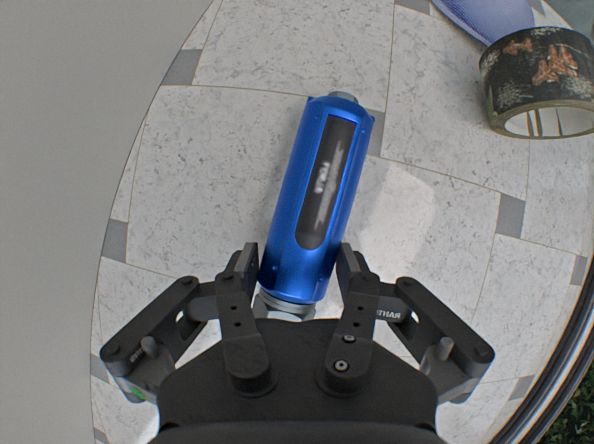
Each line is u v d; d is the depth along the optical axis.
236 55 0.167
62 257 0.132
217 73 0.168
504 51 0.105
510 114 0.121
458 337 0.075
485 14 0.131
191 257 0.179
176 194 0.175
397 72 0.167
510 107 0.114
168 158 0.174
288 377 0.066
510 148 0.169
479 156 0.170
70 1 0.058
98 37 0.090
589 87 0.068
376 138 0.171
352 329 0.078
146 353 0.073
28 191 0.089
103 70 0.108
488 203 0.173
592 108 0.075
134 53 0.124
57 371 0.136
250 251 0.143
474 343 0.071
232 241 0.178
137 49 0.124
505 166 0.170
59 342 0.139
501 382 0.186
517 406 0.190
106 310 0.184
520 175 0.171
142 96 0.156
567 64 0.073
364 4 0.162
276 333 0.084
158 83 0.165
